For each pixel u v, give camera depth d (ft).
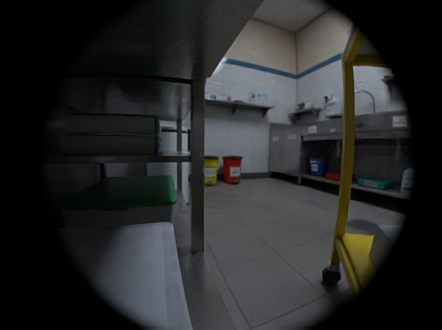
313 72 8.779
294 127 7.716
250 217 3.989
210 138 8.405
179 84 1.535
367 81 6.044
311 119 9.130
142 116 1.546
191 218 1.551
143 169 5.147
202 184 1.532
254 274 2.082
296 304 1.564
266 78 9.277
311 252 2.530
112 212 1.637
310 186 7.463
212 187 7.028
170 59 1.070
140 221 1.783
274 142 9.204
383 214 3.843
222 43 0.898
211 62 1.124
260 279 1.987
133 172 5.008
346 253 1.450
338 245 1.624
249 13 0.693
